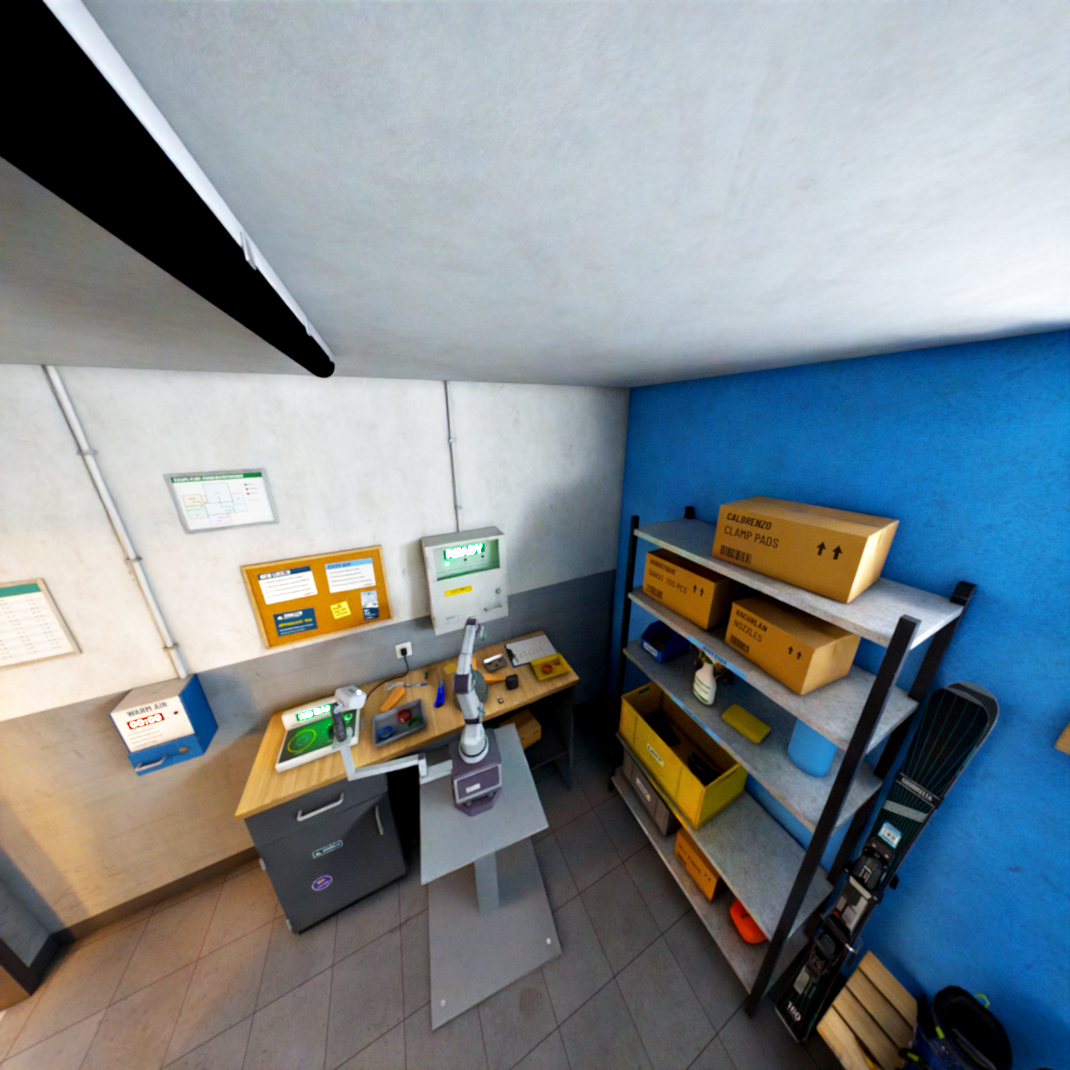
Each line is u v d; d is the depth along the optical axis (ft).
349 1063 4.175
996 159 0.823
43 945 4.934
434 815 4.366
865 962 3.933
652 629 6.057
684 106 0.674
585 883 5.770
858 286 1.621
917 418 3.245
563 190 0.917
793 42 0.561
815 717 3.252
